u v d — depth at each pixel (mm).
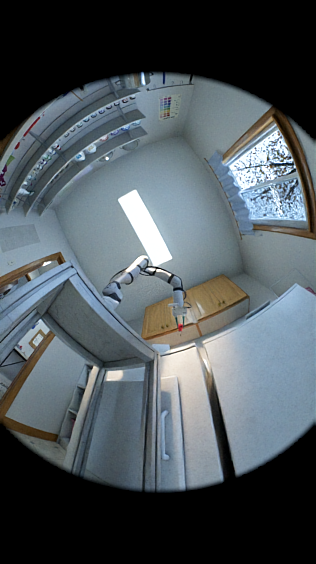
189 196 1417
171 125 586
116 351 387
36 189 582
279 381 134
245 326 409
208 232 1651
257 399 137
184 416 197
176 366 412
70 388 673
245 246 1499
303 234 388
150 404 195
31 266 857
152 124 532
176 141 919
